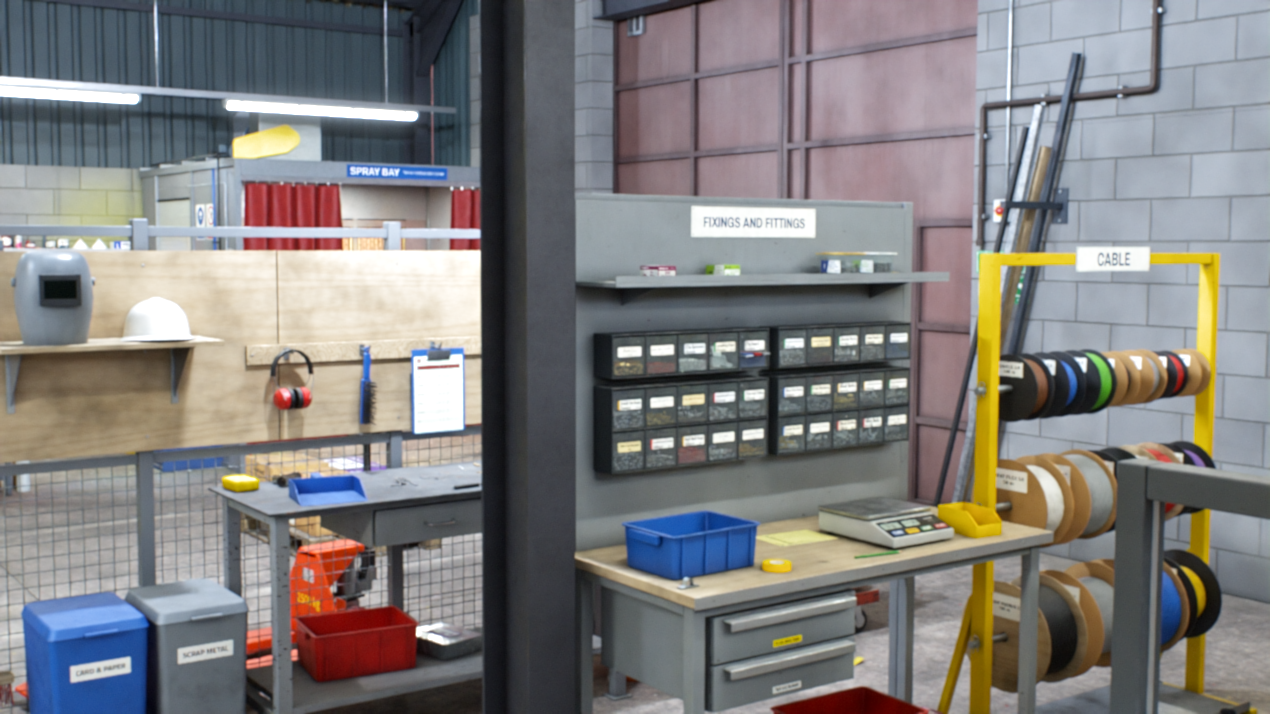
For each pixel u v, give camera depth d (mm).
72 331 4394
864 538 4030
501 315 3804
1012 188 7498
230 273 4946
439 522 4845
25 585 7142
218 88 13029
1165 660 5901
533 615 3647
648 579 3600
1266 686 5556
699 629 3468
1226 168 6921
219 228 4938
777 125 10147
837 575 3692
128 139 12595
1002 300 7734
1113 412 7522
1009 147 8017
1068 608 4668
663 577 3623
